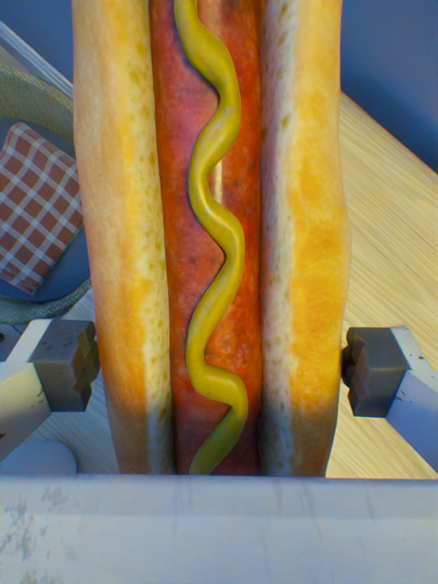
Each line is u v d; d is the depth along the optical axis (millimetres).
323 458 98
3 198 917
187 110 74
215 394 84
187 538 51
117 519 52
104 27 70
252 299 89
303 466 94
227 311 84
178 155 77
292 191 77
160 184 84
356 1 239
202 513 53
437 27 217
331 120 79
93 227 85
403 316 265
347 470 255
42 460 206
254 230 85
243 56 73
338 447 256
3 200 917
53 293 936
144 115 75
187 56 68
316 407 91
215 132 71
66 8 572
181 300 86
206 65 67
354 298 264
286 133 74
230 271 77
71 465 228
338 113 85
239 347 87
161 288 86
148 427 91
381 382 91
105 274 85
